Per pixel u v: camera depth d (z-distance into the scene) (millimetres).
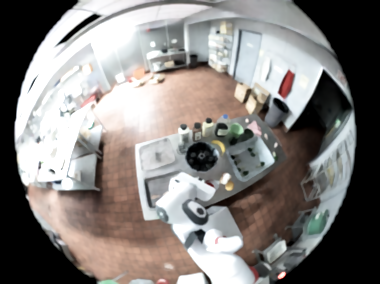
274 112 1866
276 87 1930
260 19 611
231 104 2687
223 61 3739
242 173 745
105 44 2514
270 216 1040
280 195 1215
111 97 3439
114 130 2342
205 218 269
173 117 2462
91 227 916
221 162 843
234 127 1024
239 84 2513
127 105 2931
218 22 2588
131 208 1320
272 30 1036
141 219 1222
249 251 730
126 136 2203
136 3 726
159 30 2989
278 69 1613
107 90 3624
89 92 3225
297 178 1293
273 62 1654
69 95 1450
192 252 210
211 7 1214
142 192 718
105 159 1859
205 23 3045
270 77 1990
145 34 2952
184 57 4409
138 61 3886
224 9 999
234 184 723
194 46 4024
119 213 1239
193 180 493
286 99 1742
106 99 3415
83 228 819
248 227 1032
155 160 882
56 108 2465
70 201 1108
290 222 791
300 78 1097
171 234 1095
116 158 1876
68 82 2216
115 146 2053
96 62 2462
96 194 1383
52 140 1043
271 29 1039
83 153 1664
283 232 724
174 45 3781
